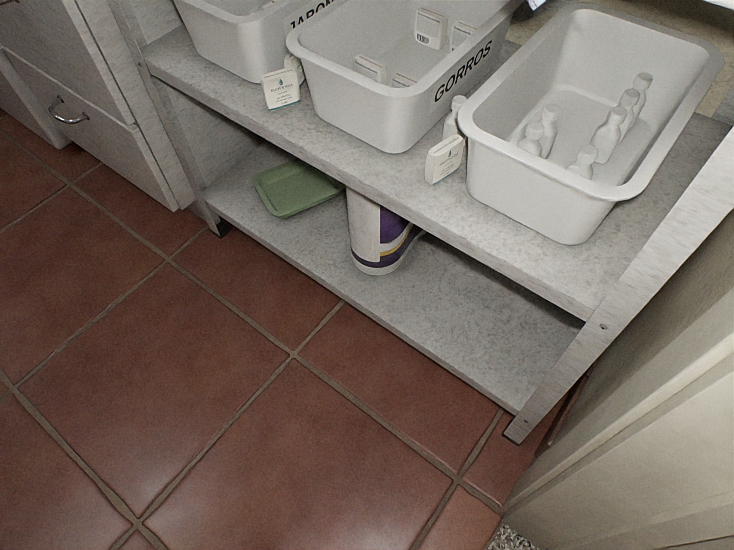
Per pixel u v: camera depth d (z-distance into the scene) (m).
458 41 0.800
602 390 0.719
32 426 1.008
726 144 0.353
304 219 1.113
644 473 0.466
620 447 0.461
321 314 1.138
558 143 0.711
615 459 0.483
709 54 0.629
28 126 1.417
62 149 1.457
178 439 0.988
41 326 1.134
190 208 1.303
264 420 1.006
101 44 0.835
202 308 1.152
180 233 1.276
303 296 1.166
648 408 0.424
